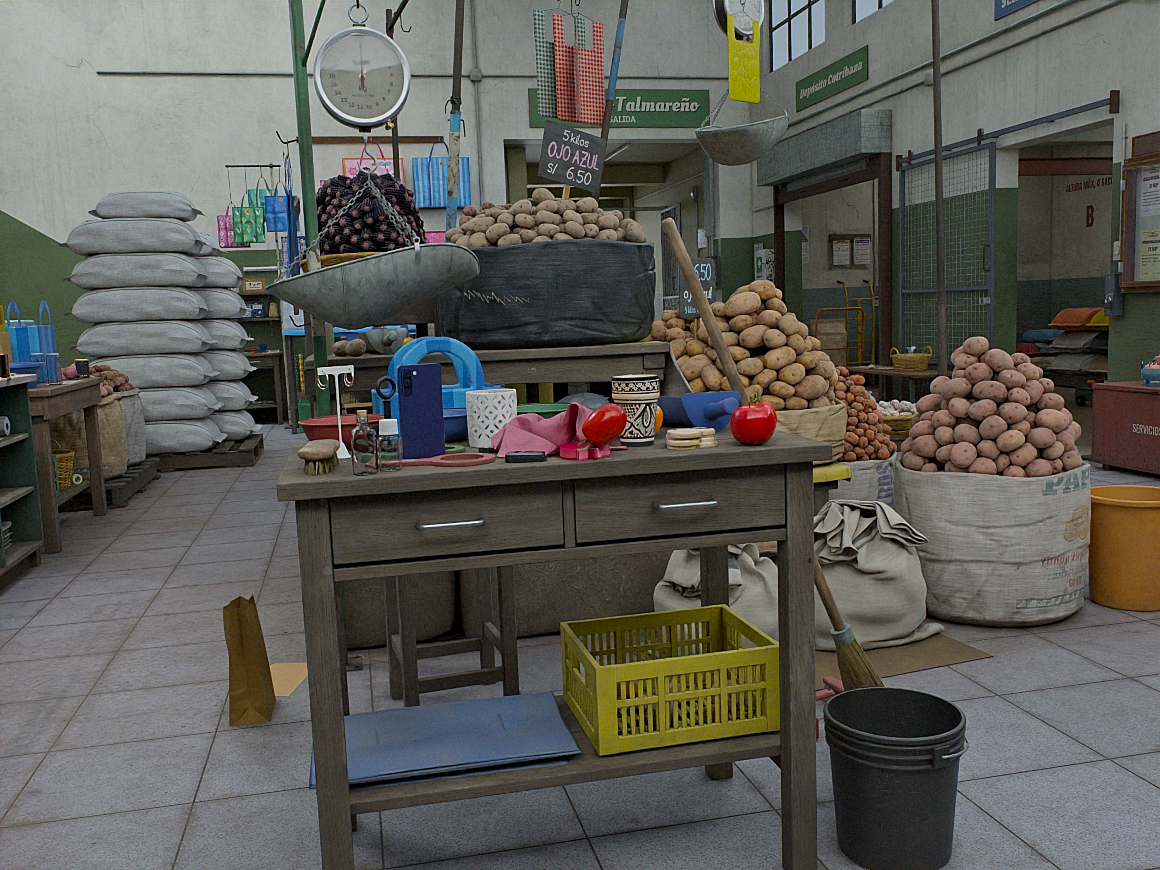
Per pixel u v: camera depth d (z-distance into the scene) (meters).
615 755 1.851
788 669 1.807
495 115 11.174
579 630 2.095
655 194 14.209
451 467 1.648
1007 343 7.677
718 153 4.238
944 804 1.848
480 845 2.022
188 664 3.175
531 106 11.234
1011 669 2.854
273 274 10.858
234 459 7.518
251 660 2.680
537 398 5.412
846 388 3.979
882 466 3.876
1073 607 3.215
